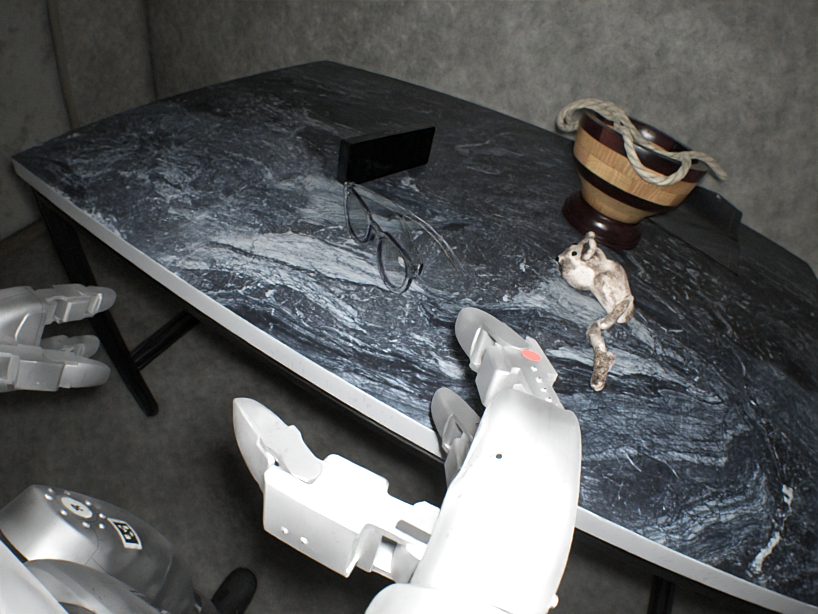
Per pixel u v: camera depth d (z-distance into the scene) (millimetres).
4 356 213
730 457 283
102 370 283
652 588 655
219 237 376
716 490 258
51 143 474
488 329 194
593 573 836
